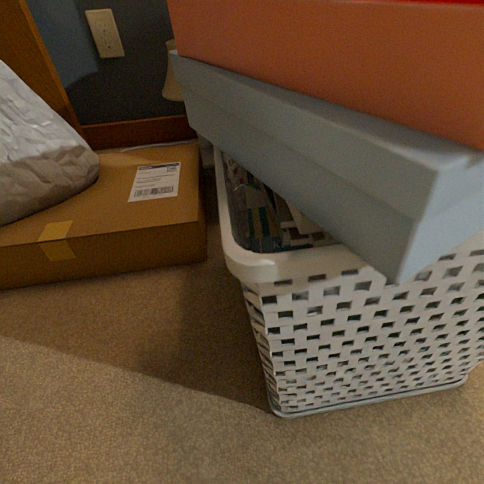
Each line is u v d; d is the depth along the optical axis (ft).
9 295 2.046
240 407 1.457
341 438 1.342
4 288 2.070
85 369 1.638
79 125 3.127
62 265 2.015
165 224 1.928
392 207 0.509
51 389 1.570
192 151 2.649
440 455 1.278
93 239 1.920
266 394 1.494
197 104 1.038
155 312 1.882
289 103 0.609
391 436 1.337
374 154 0.480
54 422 1.454
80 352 1.713
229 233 0.715
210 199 2.738
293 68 0.629
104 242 1.946
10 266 1.962
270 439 1.354
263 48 0.671
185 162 2.510
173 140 3.650
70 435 1.409
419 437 1.329
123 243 1.971
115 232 1.910
